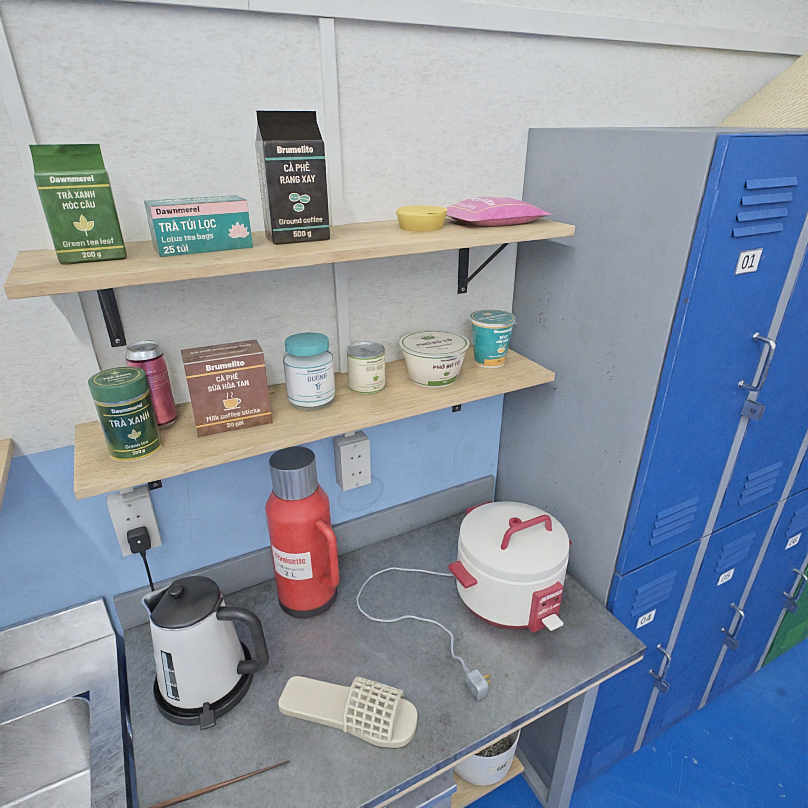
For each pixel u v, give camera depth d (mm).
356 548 1388
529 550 1110
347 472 1243
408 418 1316
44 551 1038
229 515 1195
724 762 1751
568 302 1146
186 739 966
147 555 1143
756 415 1109
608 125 1235
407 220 966
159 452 885
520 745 1767
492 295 1281
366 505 1369
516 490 1470
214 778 908
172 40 811
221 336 1026
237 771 918
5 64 729
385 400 1049
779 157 861
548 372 1165
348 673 1081
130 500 1035
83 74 780
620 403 1079
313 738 967
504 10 1002
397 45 958
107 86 798
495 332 1135
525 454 1398
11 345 876
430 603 1237
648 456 1049
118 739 966
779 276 997
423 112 1028
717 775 1716
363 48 935
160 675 975
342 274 1072
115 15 770
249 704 1024
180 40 815
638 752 1779
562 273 1143
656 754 1773
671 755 1771
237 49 853
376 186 1045
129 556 1125
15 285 660
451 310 1244
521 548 1112
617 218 991
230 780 899
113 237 757
